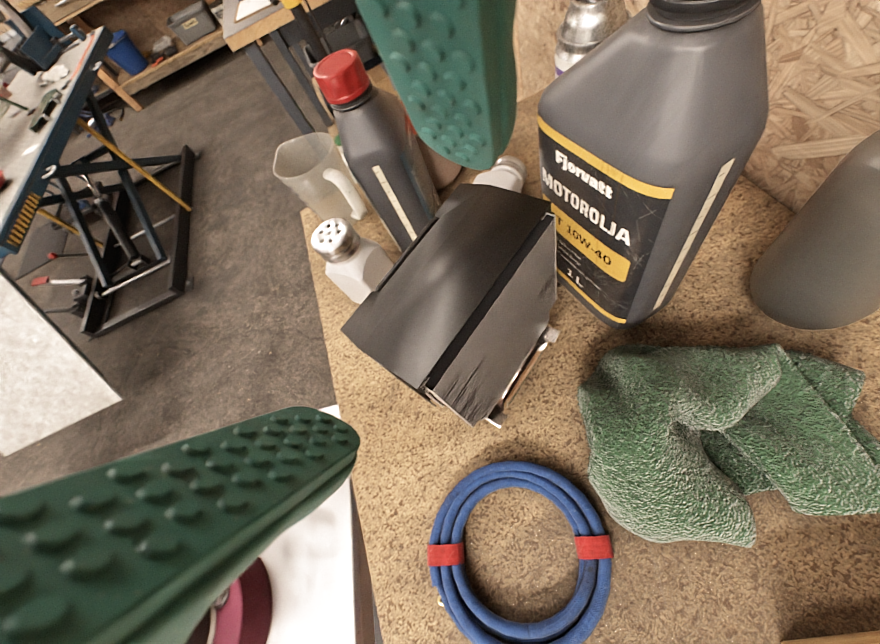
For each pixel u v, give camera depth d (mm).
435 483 281
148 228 2025
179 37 3213
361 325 188
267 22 1001
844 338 253
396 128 280
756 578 209
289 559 427
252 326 1690
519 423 285
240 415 1470
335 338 374
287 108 1203
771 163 309
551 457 268
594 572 218
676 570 220
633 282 230
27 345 1276
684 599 213
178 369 1688
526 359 293
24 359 1292
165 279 2053
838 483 198
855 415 231
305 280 1739
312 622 390
